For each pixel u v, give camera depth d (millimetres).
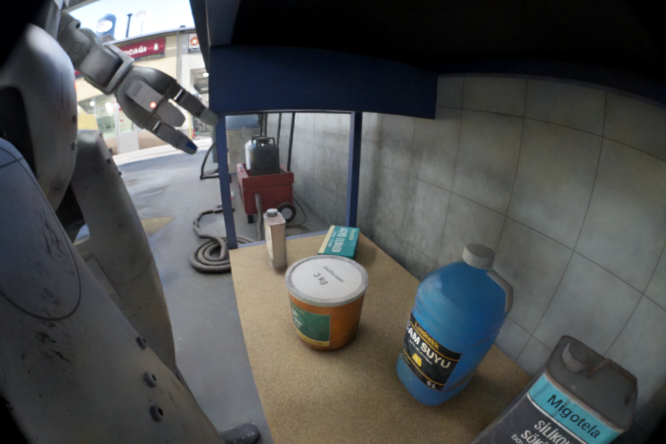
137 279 216
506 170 540
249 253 990
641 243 247
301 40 470
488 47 363
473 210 662
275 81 417
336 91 473
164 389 75
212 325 848
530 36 247
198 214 1721
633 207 259
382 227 1109
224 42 333
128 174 3492
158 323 251
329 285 557
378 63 479
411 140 845
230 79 381
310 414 429
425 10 272
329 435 388
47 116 59
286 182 1642
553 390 193
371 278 872
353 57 453
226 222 956
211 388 612
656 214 210
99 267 179
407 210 936
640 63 118
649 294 225
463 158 660
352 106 500
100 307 61
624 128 243
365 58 463
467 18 265
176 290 1003
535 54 310
